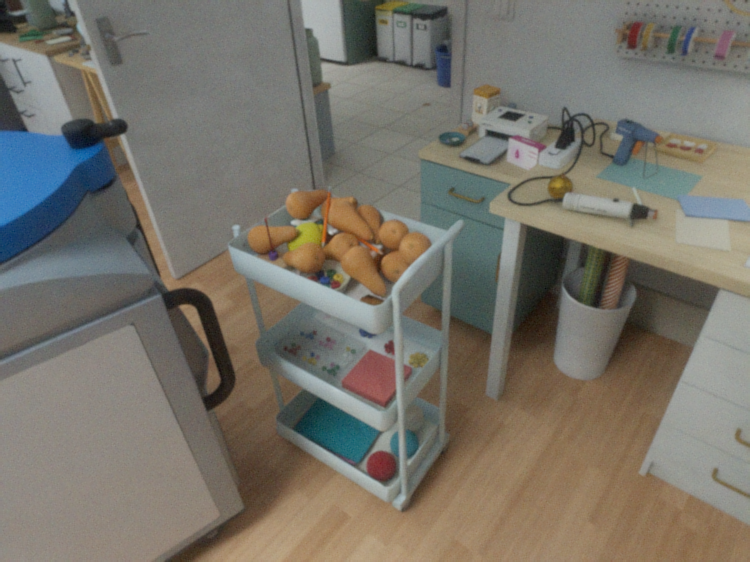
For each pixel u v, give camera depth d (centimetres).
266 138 251.7
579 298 169.0
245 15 219.7
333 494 154.9
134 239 112.1
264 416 178.5
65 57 282.3
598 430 167.0
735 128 150.5
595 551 138.3
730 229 118.6
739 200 127.6
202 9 204.5
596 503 148.4
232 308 223.8
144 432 107.5
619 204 120.9
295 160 271.5
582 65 168.1
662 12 144.3
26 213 81.3
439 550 140.7
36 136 105.6
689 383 126.3
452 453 163.4
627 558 136.5
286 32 238.7
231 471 139.9
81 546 111.7
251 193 256.7
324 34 480.7
